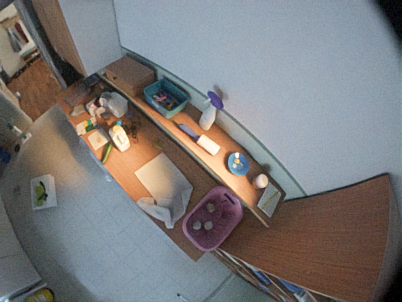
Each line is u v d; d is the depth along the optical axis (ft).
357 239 0.406
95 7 1.697
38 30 4.383
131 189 3.624
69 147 7.301
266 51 1.004
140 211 6.168
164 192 3.584
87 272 5.046
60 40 2.322
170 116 2.370
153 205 3.437
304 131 1.170
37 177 6.145
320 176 1.208
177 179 3.704
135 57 2.750
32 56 10.280
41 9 1.753
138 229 5.877
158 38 1.939
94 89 4.925
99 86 4.977
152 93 2.607
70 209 6.119
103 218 6.025
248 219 2.696
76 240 5.593
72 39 1.935
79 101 4.663
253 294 3.082
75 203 6.234
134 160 3.906
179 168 3.824
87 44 2.219
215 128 2.379
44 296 3.851
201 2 1.059
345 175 0.853
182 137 2.310
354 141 0.644
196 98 2.365
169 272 5.151
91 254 5.389
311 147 1.177
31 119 8.131
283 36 0.763
